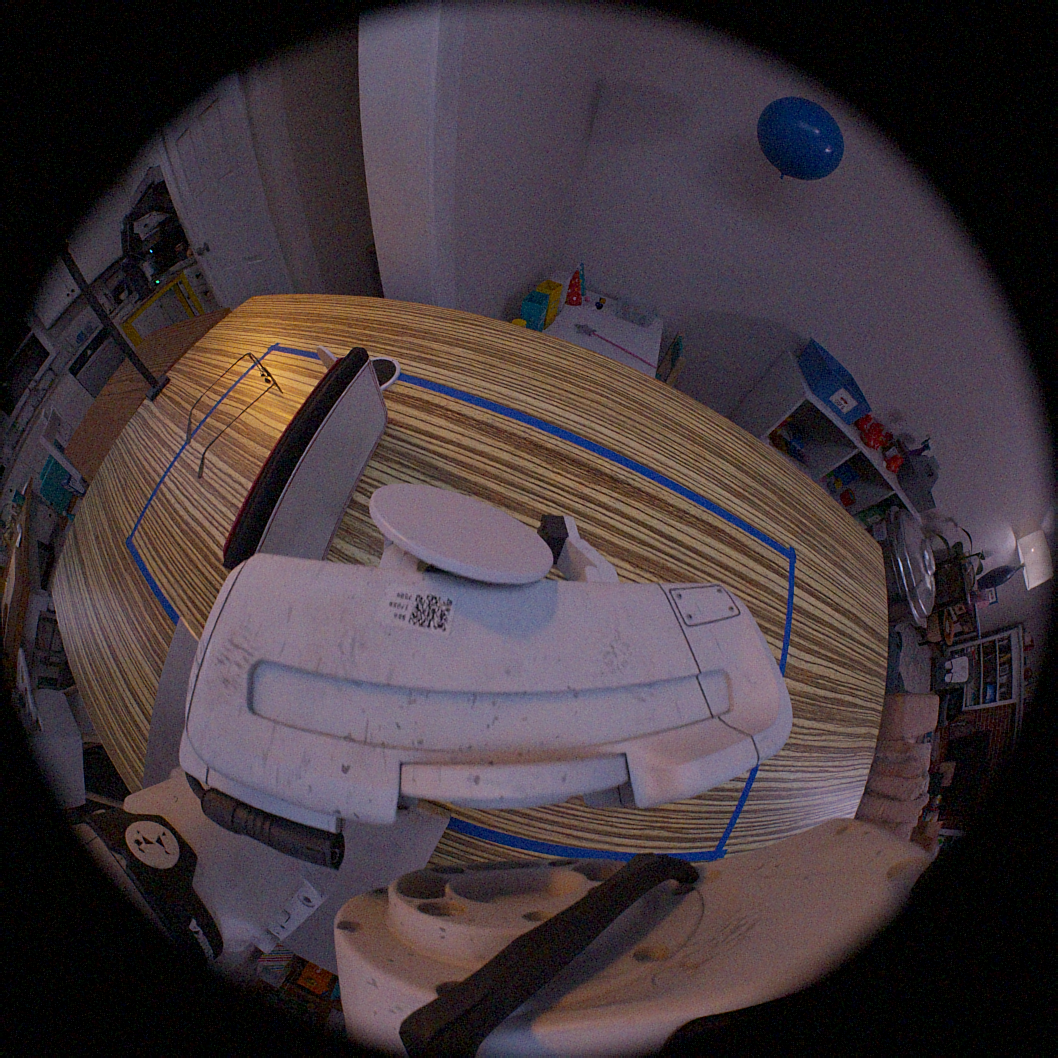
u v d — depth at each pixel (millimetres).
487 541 99
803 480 335
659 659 80
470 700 67
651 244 775
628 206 666
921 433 578
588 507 267
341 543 229
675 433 320
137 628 150
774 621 245
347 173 497
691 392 1316
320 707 56
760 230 505
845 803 145
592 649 81
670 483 290
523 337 356
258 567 76
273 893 57
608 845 155
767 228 482
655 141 383
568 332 878
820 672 225
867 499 847
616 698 72
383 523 80
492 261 546
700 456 312
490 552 92
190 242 439
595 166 553
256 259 627
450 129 171
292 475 159
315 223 577
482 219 408
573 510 264
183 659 148
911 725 353
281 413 274
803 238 424
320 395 169
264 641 60
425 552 76
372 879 110
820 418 951
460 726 61
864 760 171
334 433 193
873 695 213
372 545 232
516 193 427
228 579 69
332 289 877
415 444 273
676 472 297
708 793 175
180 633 155
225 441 252
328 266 777
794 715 205
